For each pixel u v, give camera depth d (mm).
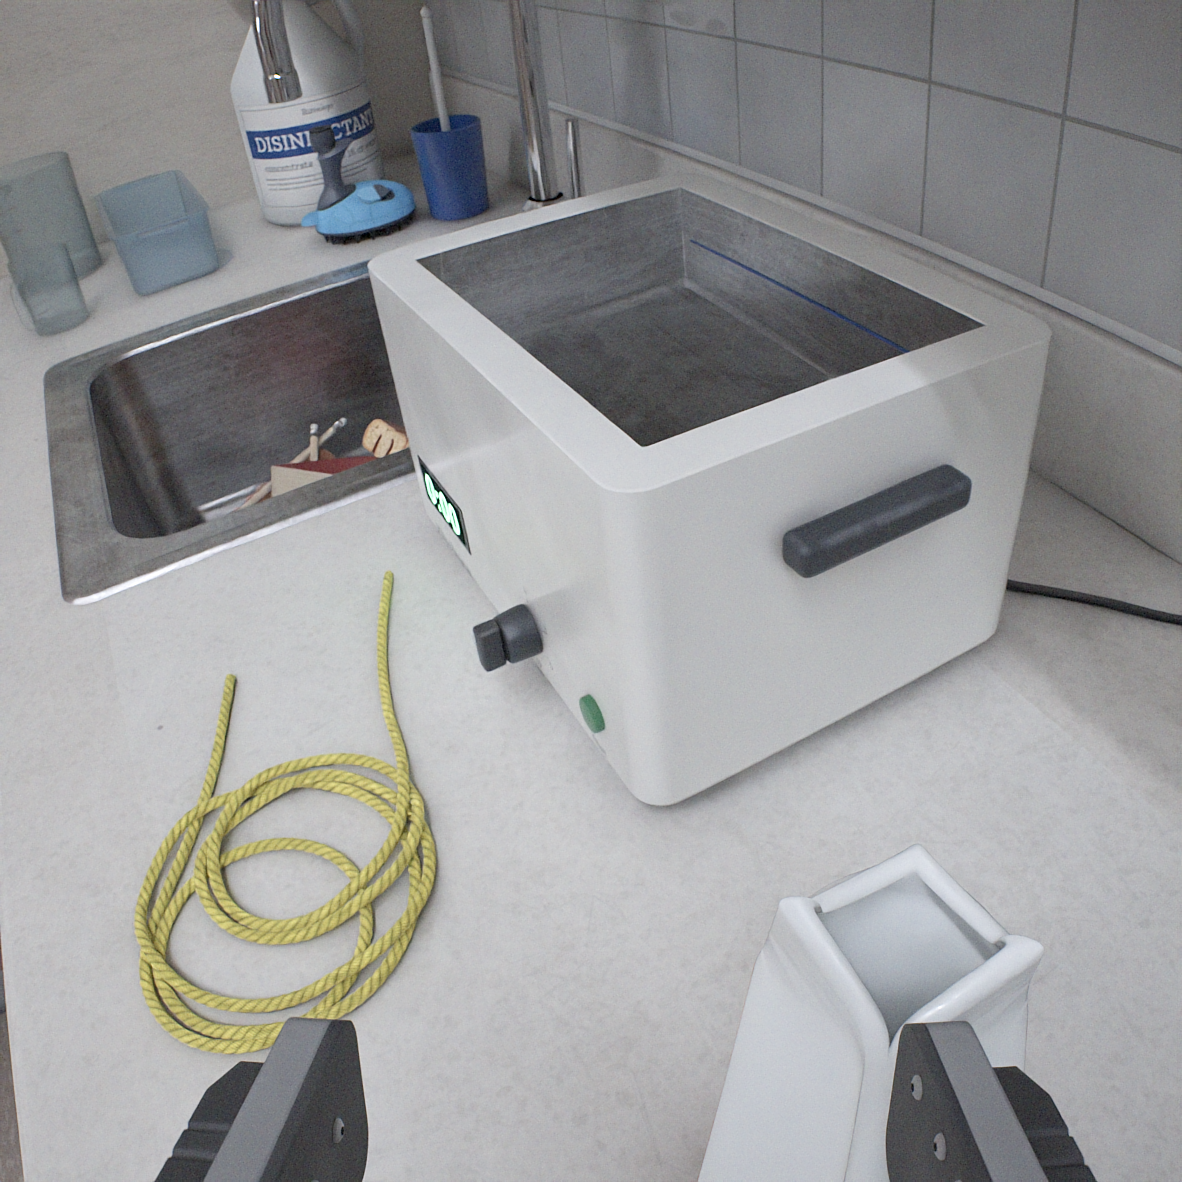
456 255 489
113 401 858
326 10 1131
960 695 445
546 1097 325
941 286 394
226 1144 85
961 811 396
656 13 746
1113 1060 308
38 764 472
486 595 511
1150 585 486
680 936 368
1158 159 424
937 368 341
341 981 362
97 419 791
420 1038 347
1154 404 472
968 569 409
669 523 313
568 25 878
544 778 435
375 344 965
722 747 392
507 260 503
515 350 384
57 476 692
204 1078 340
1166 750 405
